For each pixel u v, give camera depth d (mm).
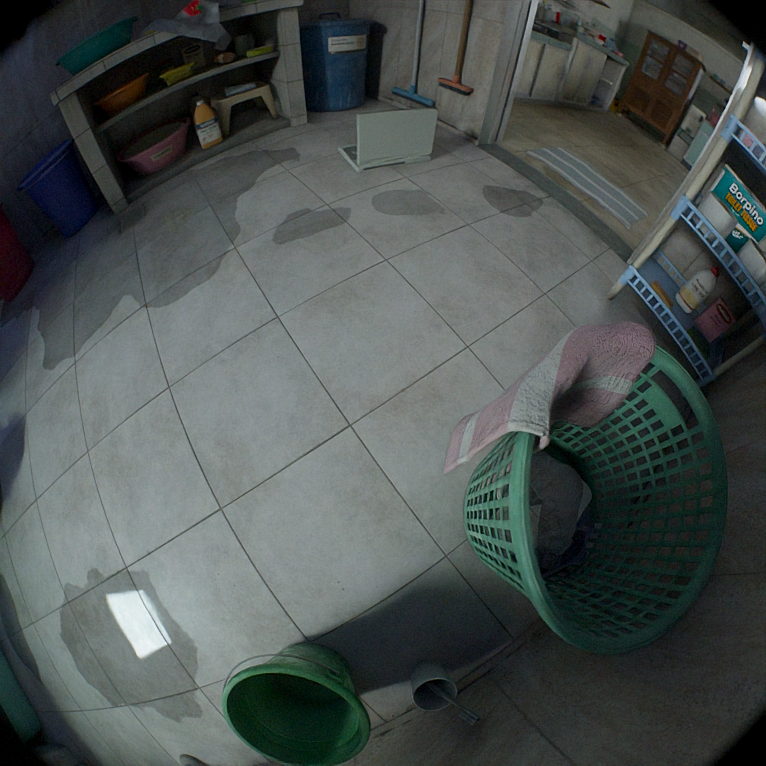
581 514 511
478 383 673
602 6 882
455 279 783
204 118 896
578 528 497
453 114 1091
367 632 474
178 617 449
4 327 716
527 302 768
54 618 359
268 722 295
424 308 743
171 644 419
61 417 593
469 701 351
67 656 316
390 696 415
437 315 737
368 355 690
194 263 794
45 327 710
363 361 684
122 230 887
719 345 656
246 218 869
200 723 334
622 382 377
